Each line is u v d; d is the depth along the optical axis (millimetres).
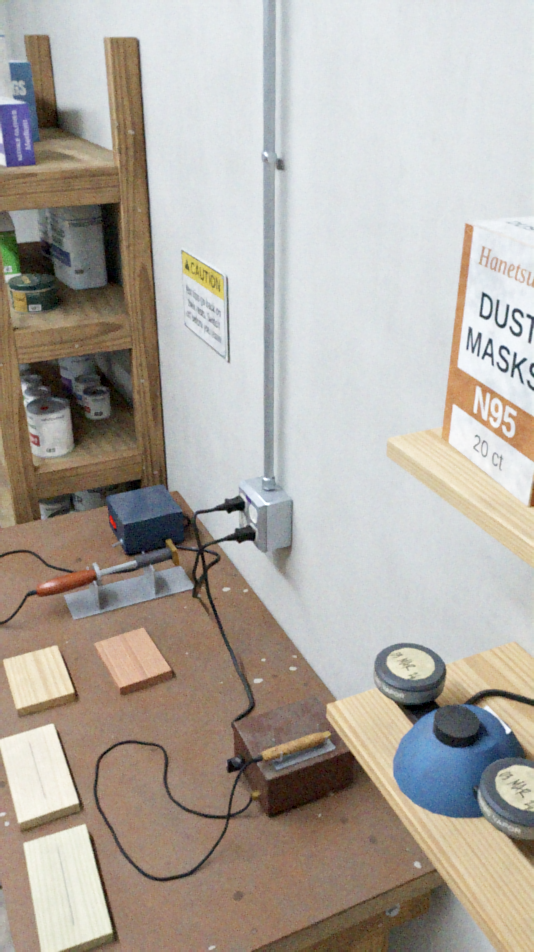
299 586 1540
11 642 1617
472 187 880
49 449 2124
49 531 1974
